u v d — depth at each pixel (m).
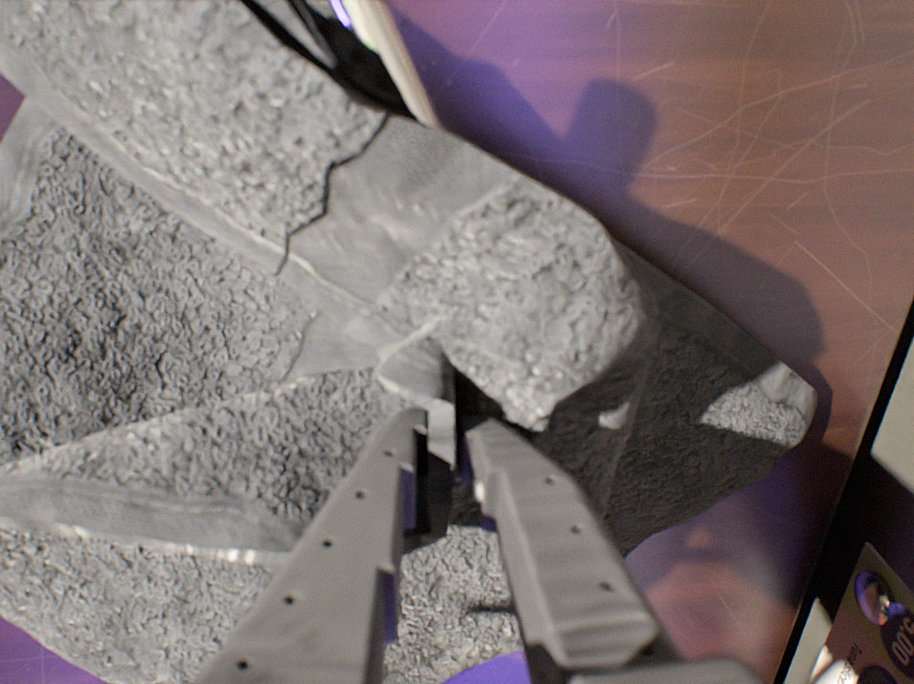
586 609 0.092
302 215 0.121
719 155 0.169
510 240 0.111
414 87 0.111
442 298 0.125
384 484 0.111
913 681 0.213
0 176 0.136
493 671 0.250
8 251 0.137
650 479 0.191
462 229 0.112
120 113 0.122
